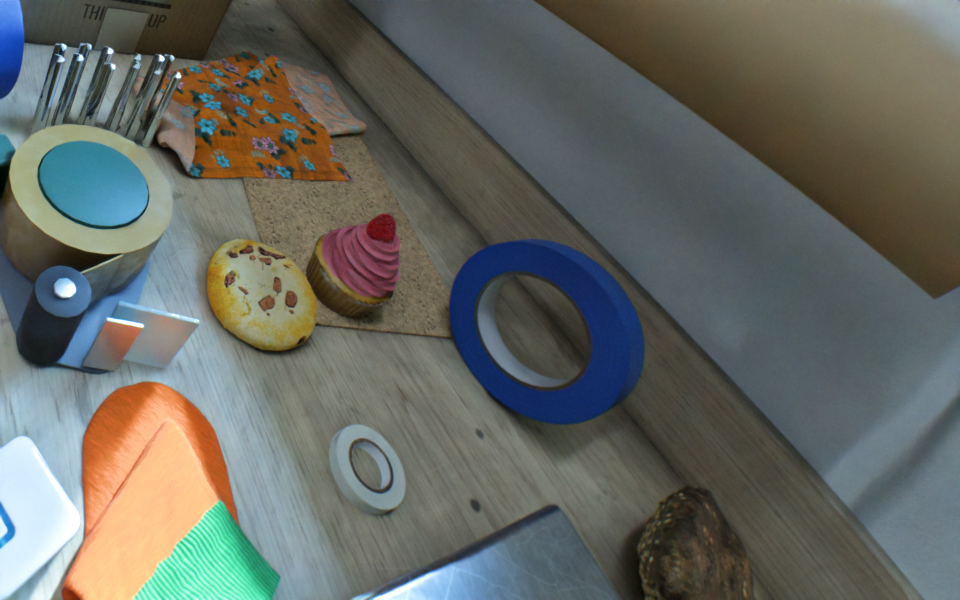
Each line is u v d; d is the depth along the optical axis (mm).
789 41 251
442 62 633
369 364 376
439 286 465
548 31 526
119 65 574
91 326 326
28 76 504
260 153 525
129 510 245
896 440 290
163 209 355
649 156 441
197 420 302
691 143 415
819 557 303
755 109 268
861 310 316
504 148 558
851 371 316
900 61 215
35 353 288
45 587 222
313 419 328
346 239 398
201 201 452
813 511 311
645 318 419
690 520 282
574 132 498
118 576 226
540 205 504
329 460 310
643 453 392
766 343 360
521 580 238
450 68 623
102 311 336
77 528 222
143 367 319
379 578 267
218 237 425
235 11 803
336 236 413
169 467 266
